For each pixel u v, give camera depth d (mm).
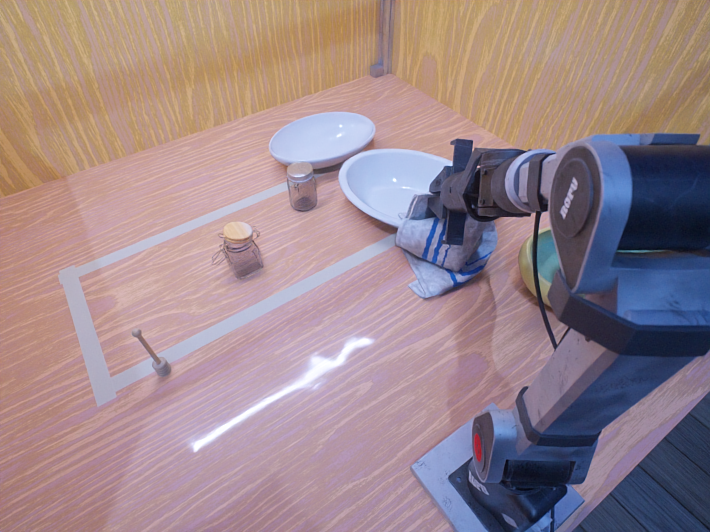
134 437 571
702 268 224
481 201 468
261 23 990
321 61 1140
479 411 586
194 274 759
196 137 1052
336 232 822
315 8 1040
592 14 737
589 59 773
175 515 509
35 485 534
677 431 1392
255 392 610
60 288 743
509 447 378
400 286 732
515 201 393
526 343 654
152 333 679
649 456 1343
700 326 218
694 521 1225
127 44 866
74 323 694
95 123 924
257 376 626
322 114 994
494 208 465
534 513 417
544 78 863
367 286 734
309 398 603
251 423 581
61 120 884
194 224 845
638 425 569
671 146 223
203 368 637
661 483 1293
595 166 215
